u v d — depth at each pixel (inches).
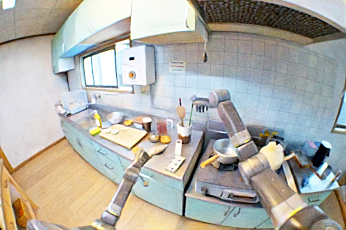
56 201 27.81
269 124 34.52
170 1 20.22
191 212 32.37
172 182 28.26
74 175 48.73
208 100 20.31
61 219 20.64
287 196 6.02
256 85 32.52
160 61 41.32
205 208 28.46
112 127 43.68
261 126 35.86
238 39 29.83
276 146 23.39
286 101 29.92
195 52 35.99
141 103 51.18
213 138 43.66
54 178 40.19
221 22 24.86
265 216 21.99
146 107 50.87
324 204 19.59
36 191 24.37
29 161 39.64
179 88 42.35
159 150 32.14
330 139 24.19
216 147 32.24
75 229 4.48
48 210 20.11
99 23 28.86
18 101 33.91
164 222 35.48
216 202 24.56
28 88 42.22
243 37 29.03
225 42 31.59
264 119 34.75
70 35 37.74
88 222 26.65
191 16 20.37
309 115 27.21
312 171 17.50
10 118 26.35
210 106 20.37
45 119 60.68
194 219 37.04
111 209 12.42
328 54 17.61
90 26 30.78
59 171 46.75
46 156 53.31
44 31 39.39
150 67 39.56
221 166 28.77
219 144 32.71
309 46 20.79
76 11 31.46
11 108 27.36
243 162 13.34
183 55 37.70
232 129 15.59
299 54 23.35
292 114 30.11
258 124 36.08
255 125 36.61
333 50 15.77
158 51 40.22
